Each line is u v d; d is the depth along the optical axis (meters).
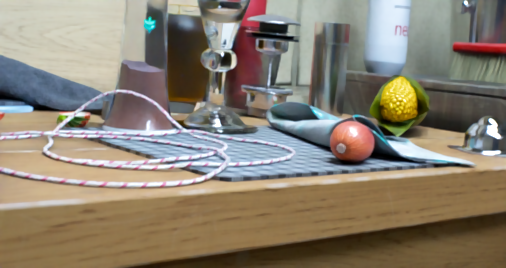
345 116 0.976
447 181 0.562
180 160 0.494
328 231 0.488
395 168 0.543
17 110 0.736
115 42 1.018
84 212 0.375
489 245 0.658
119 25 1.018
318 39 0.952
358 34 1.346
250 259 0.485
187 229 0.416
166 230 0.408
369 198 0.509
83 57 0.991
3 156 0.479
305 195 0.470
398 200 0.528
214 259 0.466
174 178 0.448
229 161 0.484
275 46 0.855
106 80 1.017
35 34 0.946
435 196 0.555
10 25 0.924
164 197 0.404
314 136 0.631
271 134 0.688
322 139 0.614
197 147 0.550
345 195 0.493
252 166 0.497
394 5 1.160
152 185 0.413
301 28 1.260
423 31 1.458
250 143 0.613
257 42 0.863
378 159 0.575
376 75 1.135
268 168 0.493
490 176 0.597
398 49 1.171
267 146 0.602
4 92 0.768
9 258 0.353
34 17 0.942
